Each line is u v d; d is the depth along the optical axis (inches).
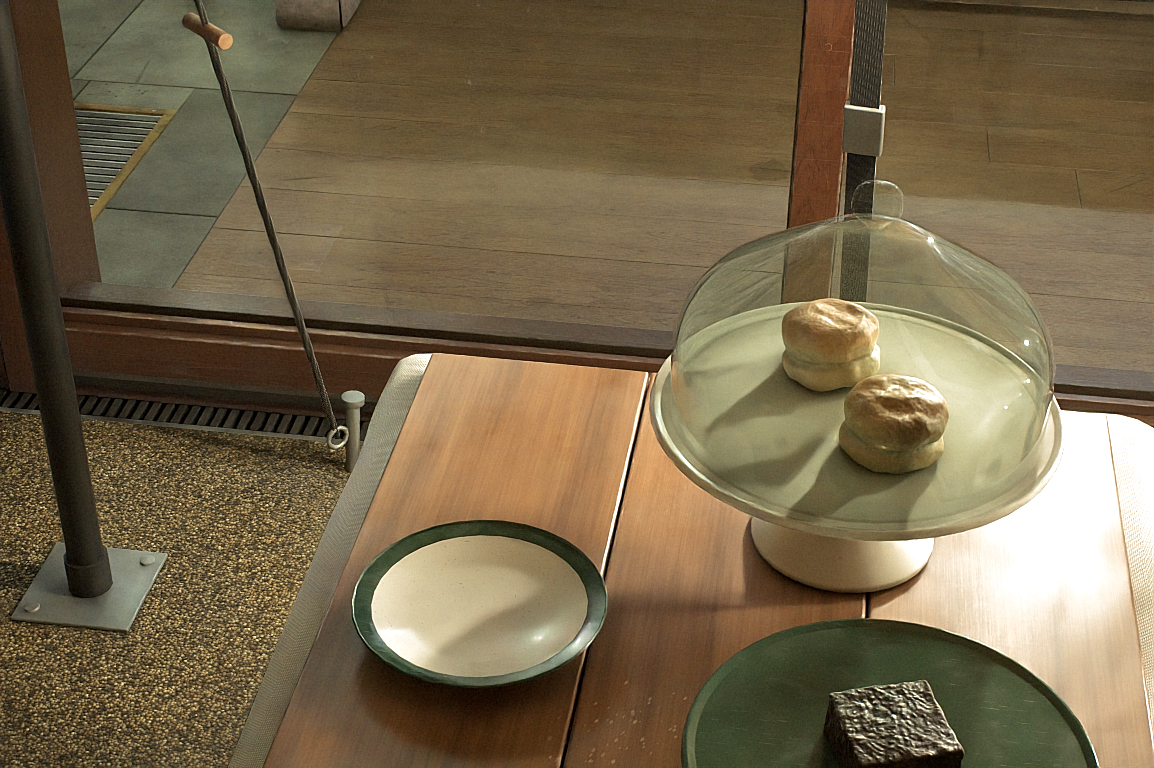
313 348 114.84
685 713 45.70
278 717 46.71
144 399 118.80
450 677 45.75
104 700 95.98
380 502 52.76
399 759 44.32
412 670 45.93
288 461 113.60
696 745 40.11
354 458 112.12
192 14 93.36
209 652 99.09
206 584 103.80
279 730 45.13
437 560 49.93
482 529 50.68
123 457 113.85
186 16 93.35
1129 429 57.18
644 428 55.92
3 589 103.34
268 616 101.56
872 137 86.73
